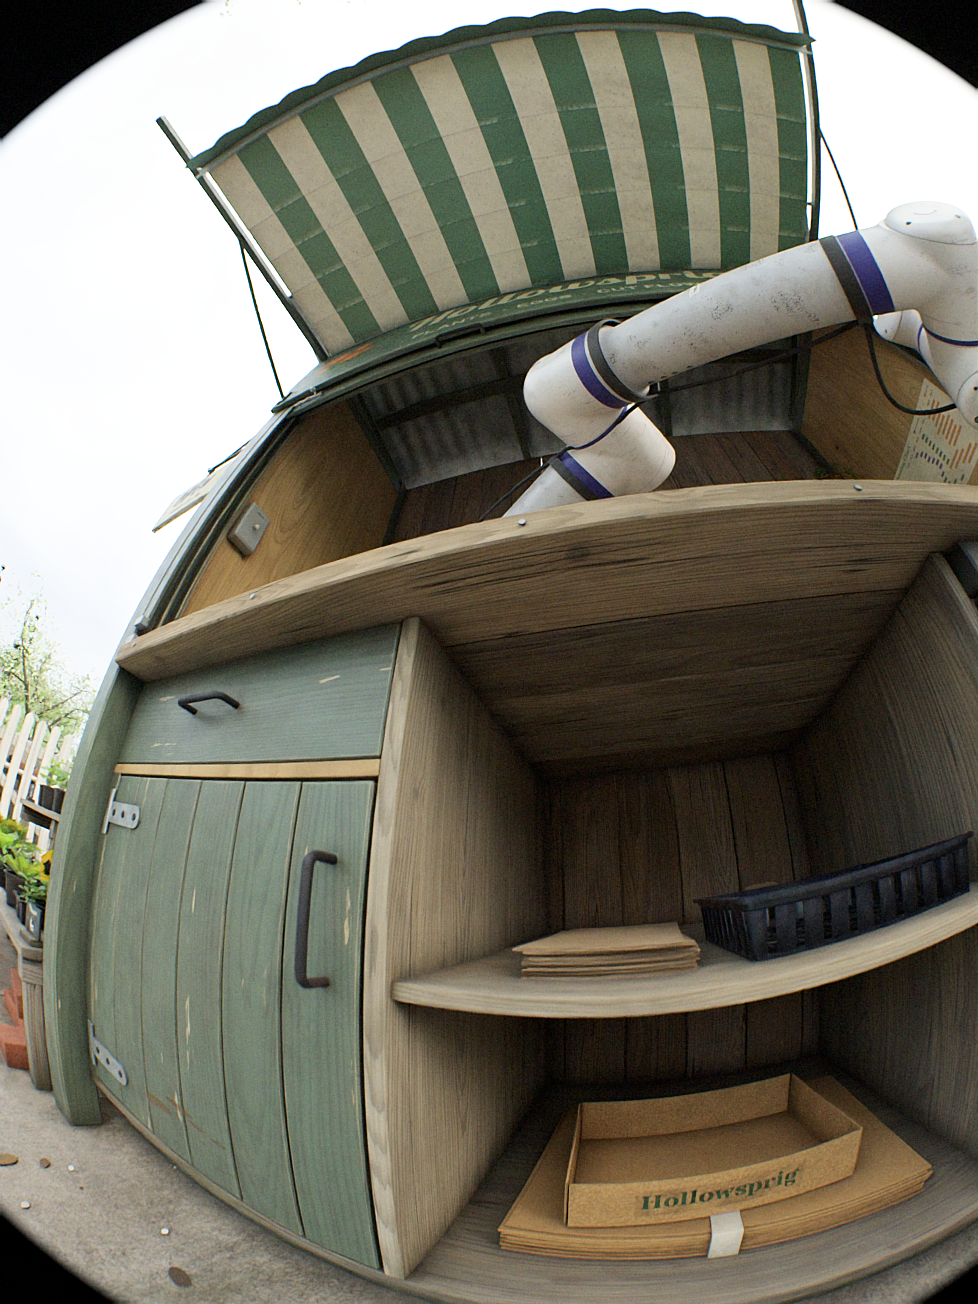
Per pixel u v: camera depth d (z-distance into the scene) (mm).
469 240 840
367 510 1435
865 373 772
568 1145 330
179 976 286
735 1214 129
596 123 433
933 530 282
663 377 444
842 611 411
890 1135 140
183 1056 233
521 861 688
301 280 867
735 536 332
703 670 533
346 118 350
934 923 176
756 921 276
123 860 384
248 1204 126
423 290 1003
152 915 331
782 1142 224
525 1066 516
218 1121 190
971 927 218
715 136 399
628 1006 224
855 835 524
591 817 898
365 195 629
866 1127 179
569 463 645
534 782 870
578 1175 254
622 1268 101
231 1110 199
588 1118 360
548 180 640
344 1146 181
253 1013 258
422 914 340
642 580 388
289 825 349
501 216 763
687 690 581
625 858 833
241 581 834
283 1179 154
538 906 760
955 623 285
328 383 937
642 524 328
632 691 583
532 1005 239
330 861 313
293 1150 176
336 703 406
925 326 194
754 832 780
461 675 534
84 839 392
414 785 373
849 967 188
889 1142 130
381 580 387
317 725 398
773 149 376
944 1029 196
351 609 424
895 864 247
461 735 507
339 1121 195
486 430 1631
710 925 428
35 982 241
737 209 638
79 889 354
